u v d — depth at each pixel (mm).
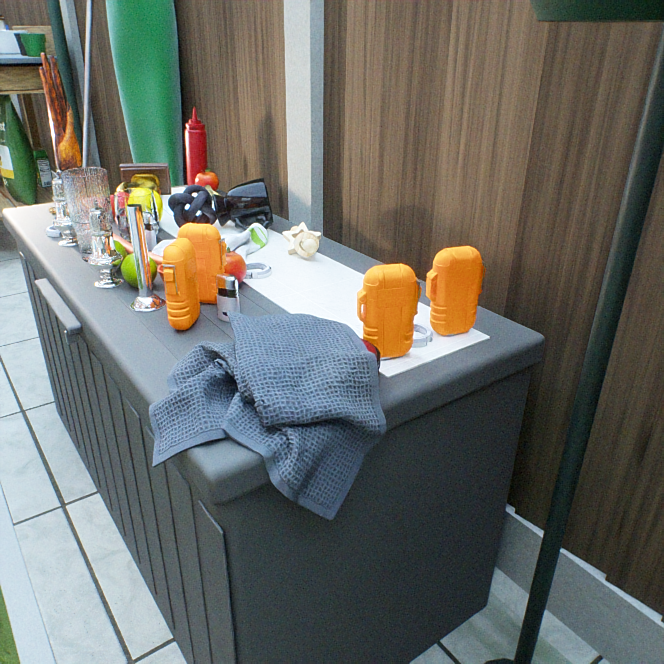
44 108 3517
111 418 974
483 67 932
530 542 1094
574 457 719
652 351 821
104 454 1128
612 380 877
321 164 1337
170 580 911
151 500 873
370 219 1248
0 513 1309
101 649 1024
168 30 1715
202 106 1774
